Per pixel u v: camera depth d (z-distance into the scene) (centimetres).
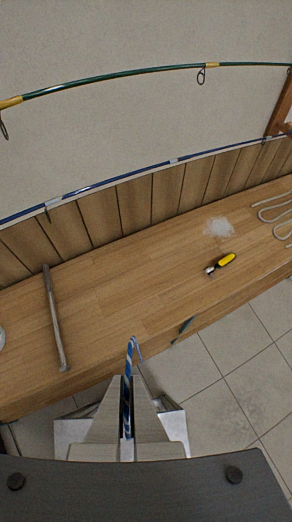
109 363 82.5
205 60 34.2
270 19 30.8
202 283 61.5
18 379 47.8
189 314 57.3
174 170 55.4
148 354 115.3
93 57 27.0
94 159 42.1
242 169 68.9
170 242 67.3
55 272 61.4
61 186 43.4
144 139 43.7
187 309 57.9
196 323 91.0
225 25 29.7
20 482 5.7
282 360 125.5
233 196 77.3
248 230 70.5
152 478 6.6
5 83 24.3
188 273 62.7
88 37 24.5
